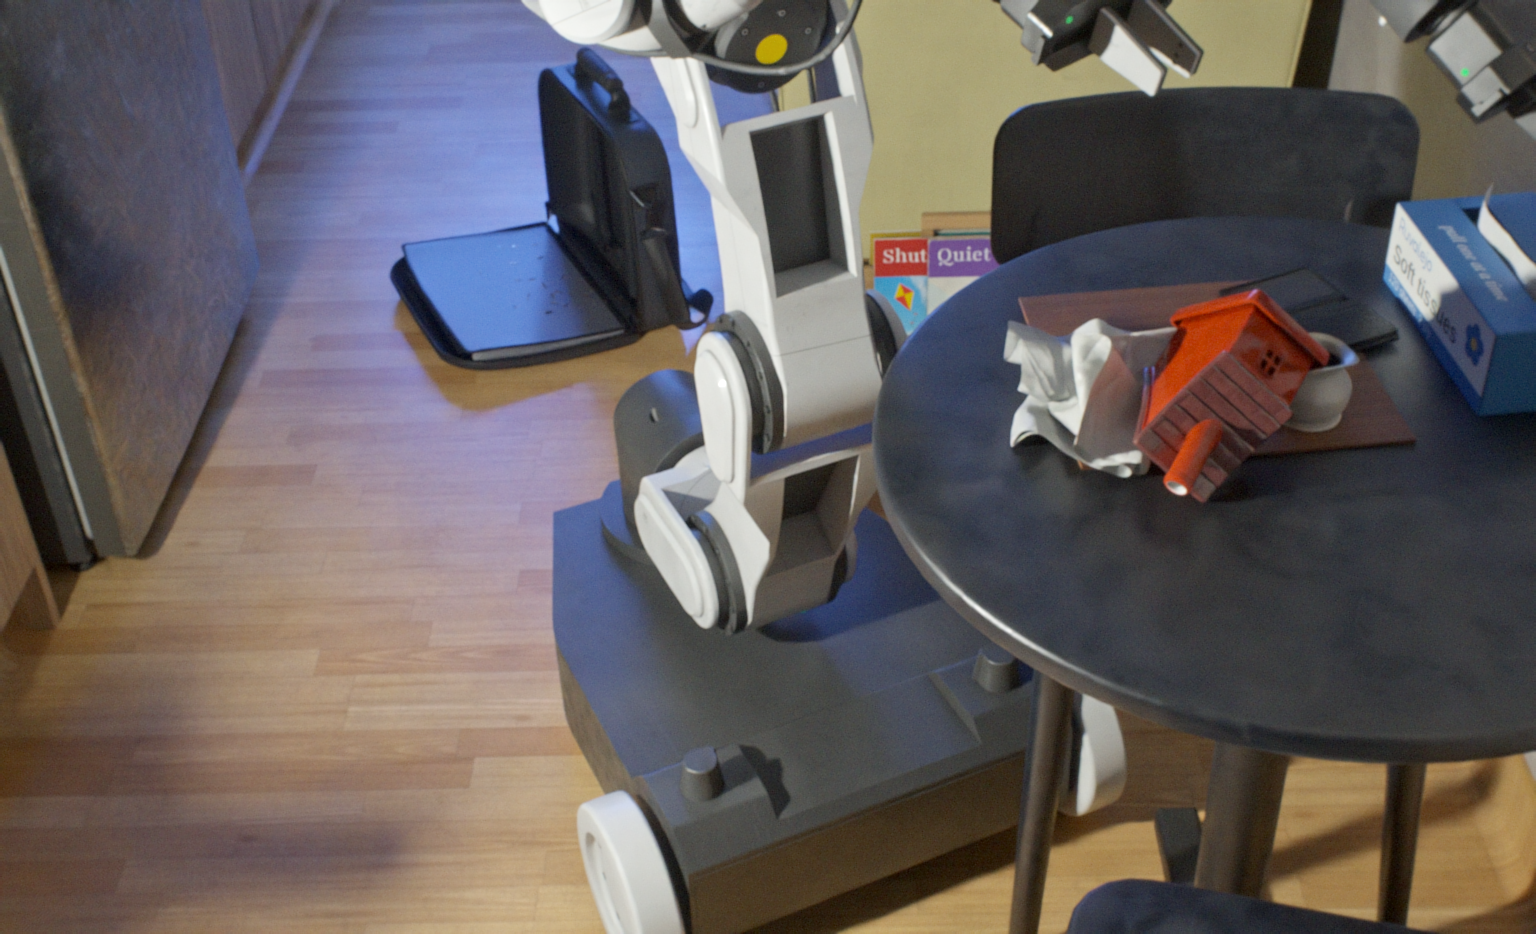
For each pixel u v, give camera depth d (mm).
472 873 2159
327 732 2347
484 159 3536
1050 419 1541
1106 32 1228
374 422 2871
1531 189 2040
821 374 1794
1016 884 1973
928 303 2668
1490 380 1523
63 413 2419
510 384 2941
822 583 2101
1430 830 2165
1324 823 2178
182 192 2761
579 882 2143
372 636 2485
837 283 1777
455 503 2706
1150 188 1987
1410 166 1934
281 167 3535
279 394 2939
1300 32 2690
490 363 2923
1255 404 1432
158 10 2681
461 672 2425
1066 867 2138
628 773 2041
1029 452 1523
